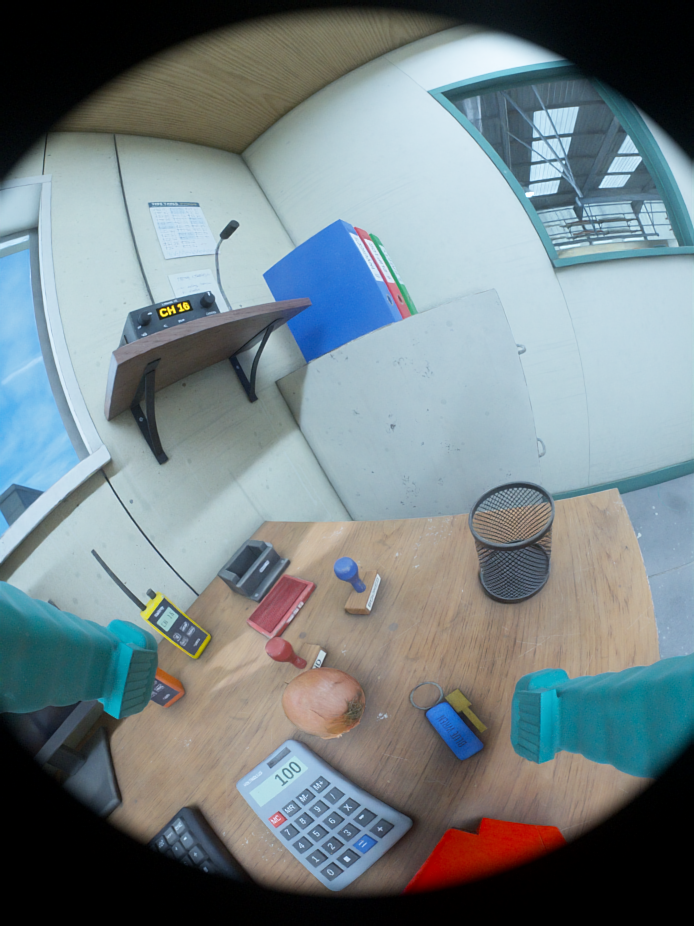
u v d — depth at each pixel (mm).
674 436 522
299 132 510
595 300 536
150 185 323
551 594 184
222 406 592
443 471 660
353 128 462
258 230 742
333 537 455
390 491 773
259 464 658
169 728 142
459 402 549
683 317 294
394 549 365
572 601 162
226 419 597
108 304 331
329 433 755
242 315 374
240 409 635
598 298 524
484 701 128
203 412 547
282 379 724
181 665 264
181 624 280
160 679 189
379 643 236
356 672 210
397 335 529
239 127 419
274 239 813
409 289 860
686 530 380
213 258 580
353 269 541
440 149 444
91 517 294
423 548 341
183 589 419
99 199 200
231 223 350
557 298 620
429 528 370
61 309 227
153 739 115
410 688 172
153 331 290
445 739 102
